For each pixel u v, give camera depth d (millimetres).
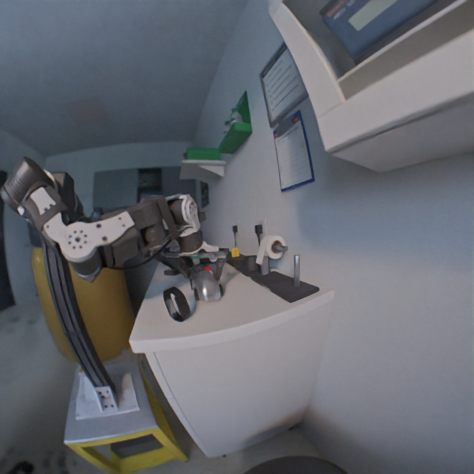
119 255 219
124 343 975
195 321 293
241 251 982
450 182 107
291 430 343
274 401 302
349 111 129
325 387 315
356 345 268
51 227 142
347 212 336
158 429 197
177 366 229
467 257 79
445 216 121
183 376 229
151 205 261
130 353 947
